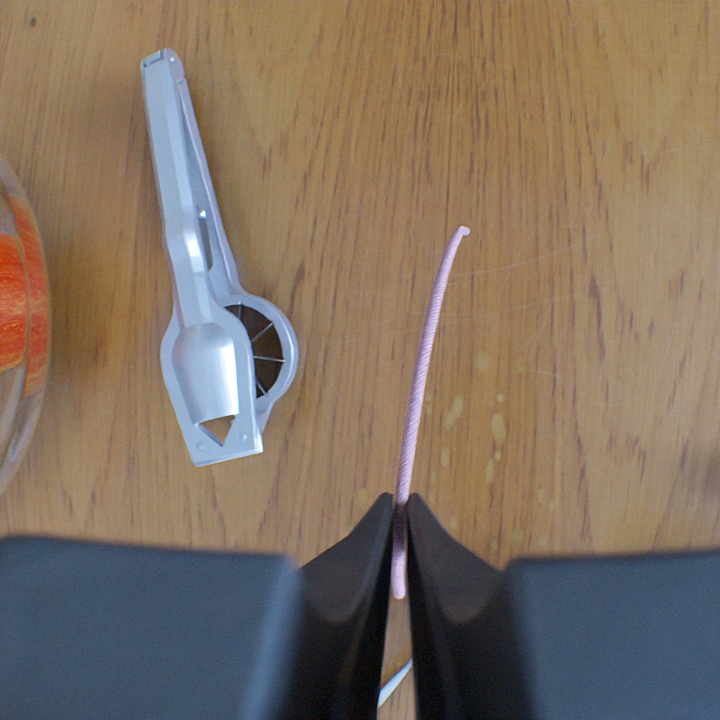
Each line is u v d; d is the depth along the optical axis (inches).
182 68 9.83
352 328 9.73
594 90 8.78
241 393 8.47
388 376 9.62
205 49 10.16
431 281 9.43
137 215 10.52
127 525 10.76
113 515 10.82
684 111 8.49
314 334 9.86
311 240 9.83
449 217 9.34
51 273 10.98
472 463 9.37
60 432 11.03
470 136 9.23
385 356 9.62
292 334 9.72
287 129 9.87
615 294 8.83
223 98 10.11
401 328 9.56
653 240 8.68
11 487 11.37
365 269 9.65
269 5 9.88
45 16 10.95
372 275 9.63
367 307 9.66
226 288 9.96
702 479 8.60
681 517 8.68
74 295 10.87
